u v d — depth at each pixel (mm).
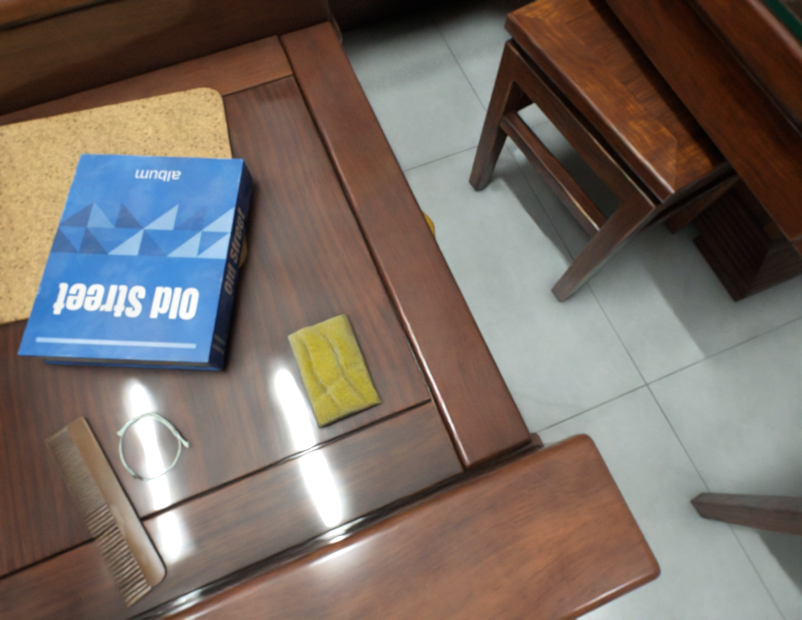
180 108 572
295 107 579
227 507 426
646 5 542
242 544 416
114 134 559
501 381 465
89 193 487
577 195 720
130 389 462
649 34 553
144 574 404
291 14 606
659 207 588
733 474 803
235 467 438
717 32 465
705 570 755
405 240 517
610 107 577
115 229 473
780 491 795
